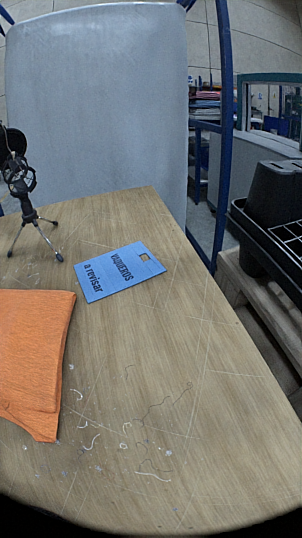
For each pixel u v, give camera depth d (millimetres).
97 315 300
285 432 120
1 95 4307
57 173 927
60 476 70
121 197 642
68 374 211
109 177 1027
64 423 147
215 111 1723
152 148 1037
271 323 419
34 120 749
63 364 223
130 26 599
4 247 447
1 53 3385
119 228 500
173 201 1252
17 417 128
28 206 382
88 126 831
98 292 336
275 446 106
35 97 684
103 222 526
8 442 88
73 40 565
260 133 1580
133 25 597
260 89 6657
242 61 5859
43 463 80
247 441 125
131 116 878
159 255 416
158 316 299
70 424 147
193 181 2743
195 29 4852
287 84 973
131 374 220
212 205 1955
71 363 226
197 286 345
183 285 349
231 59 668
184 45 735
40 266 392
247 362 222
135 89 805
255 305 480
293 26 4866
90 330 276
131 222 520
